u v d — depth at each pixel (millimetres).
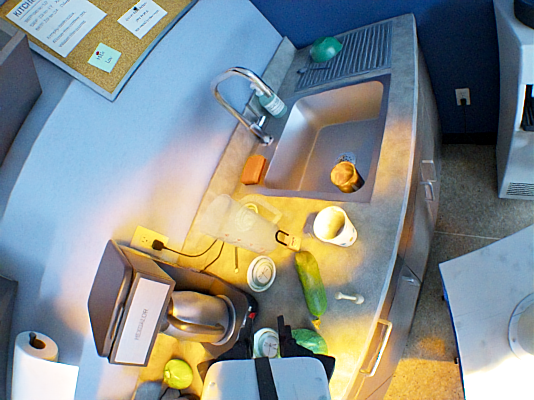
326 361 185
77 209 529
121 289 341
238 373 160
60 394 294
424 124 715
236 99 885
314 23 901
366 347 391
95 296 436
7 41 193
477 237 953
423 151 695
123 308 328
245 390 141
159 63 655
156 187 696
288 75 1010
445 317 905
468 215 1027
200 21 731
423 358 877
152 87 652
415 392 810
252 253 676
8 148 366
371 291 421
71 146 505
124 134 610
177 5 640
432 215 937
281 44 998
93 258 563
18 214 408
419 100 661
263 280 596
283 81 1013
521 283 255
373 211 493
